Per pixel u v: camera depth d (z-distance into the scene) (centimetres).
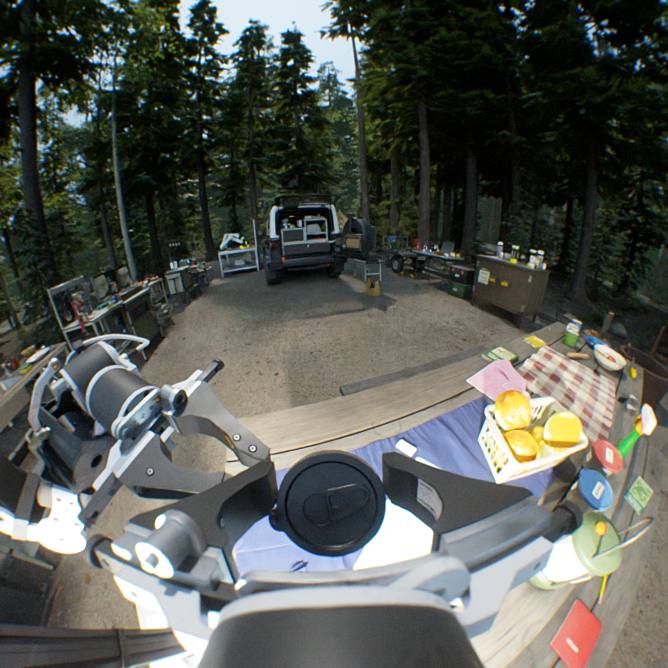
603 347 66.5
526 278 236.9
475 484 6.6
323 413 61.4
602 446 26.4
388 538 29.8
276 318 322.7
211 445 126.8
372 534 8.1
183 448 121.7
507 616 10.7
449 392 65.3
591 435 35.4
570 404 48.7
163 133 535.3
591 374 58.9
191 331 295.3
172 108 418.1
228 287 530.9
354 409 62.3
